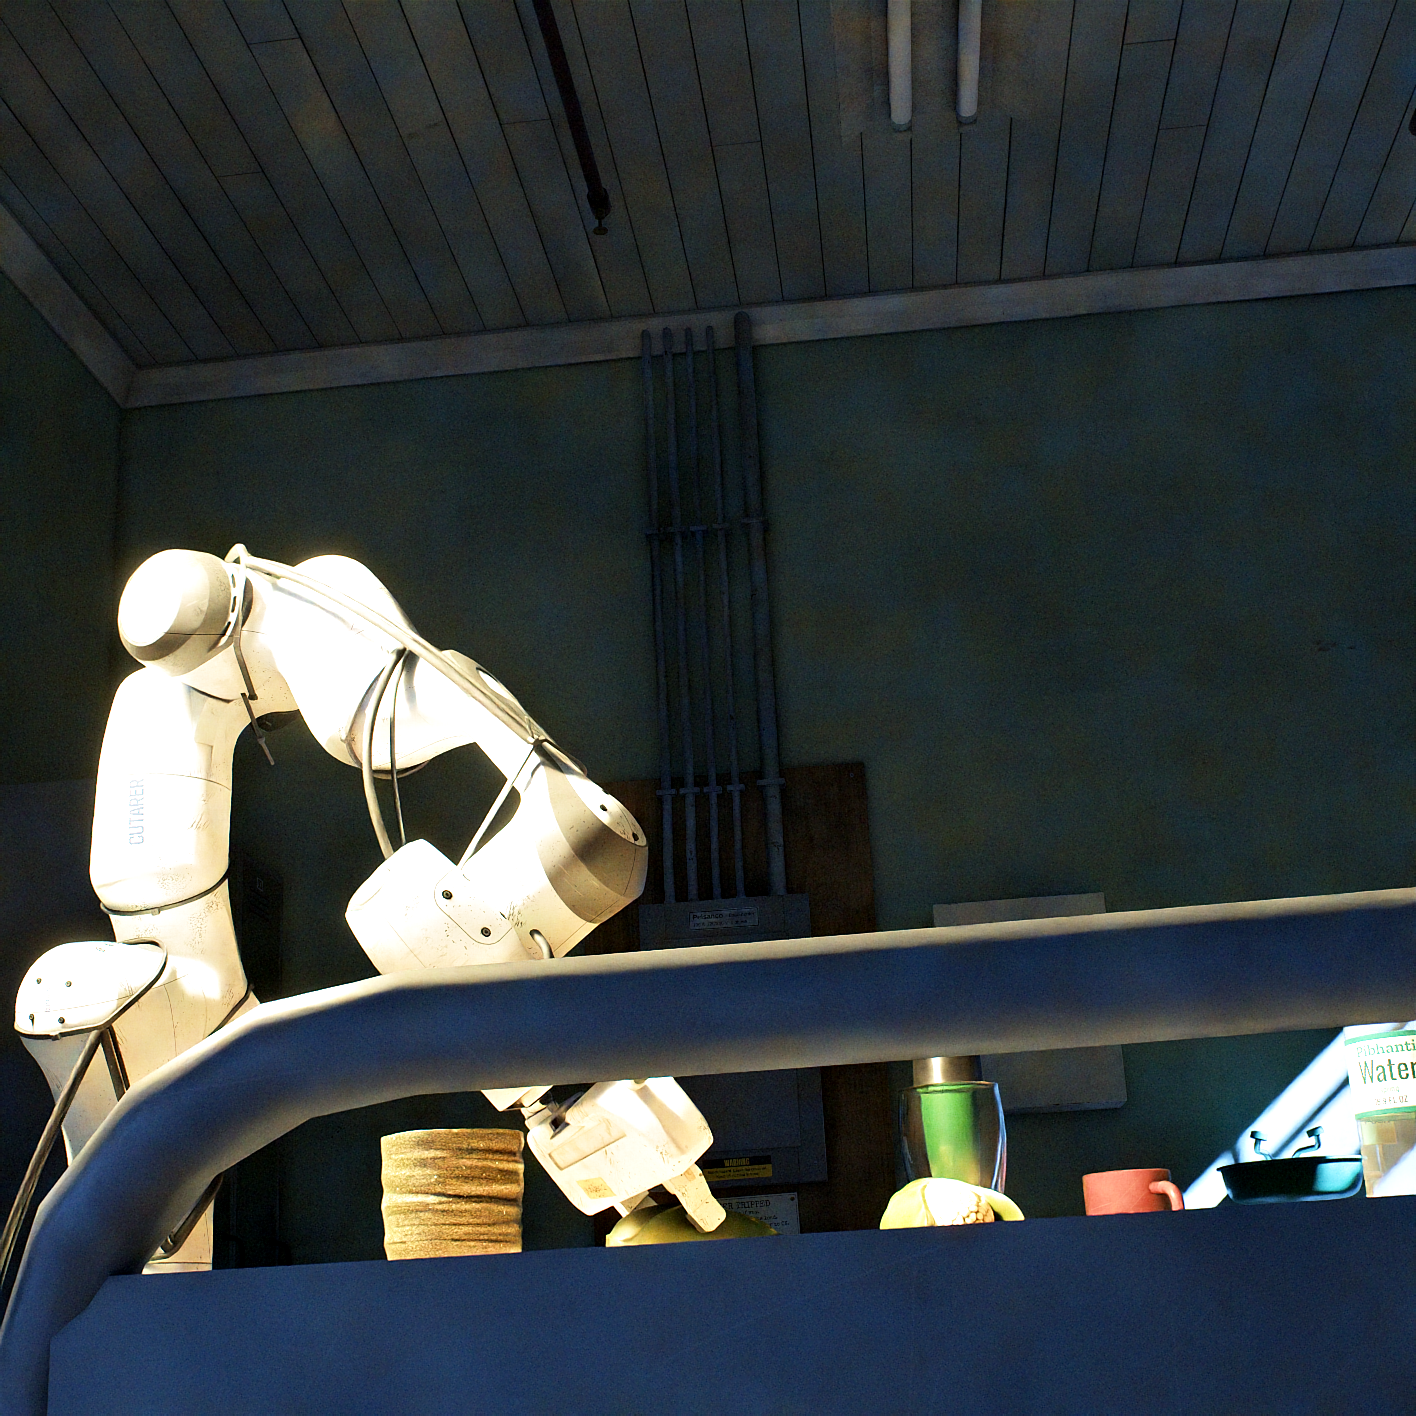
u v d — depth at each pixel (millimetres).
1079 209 4527
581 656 4706
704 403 4879
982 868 4442
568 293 4779
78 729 4612
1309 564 4580
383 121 4061
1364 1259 290
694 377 4904
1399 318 4748
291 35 3774
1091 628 4590
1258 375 4742
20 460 4404
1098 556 4643
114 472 4967
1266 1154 4012
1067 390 4784
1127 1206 1736
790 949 317
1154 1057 4272
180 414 5032
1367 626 4519
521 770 1352
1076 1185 4207
